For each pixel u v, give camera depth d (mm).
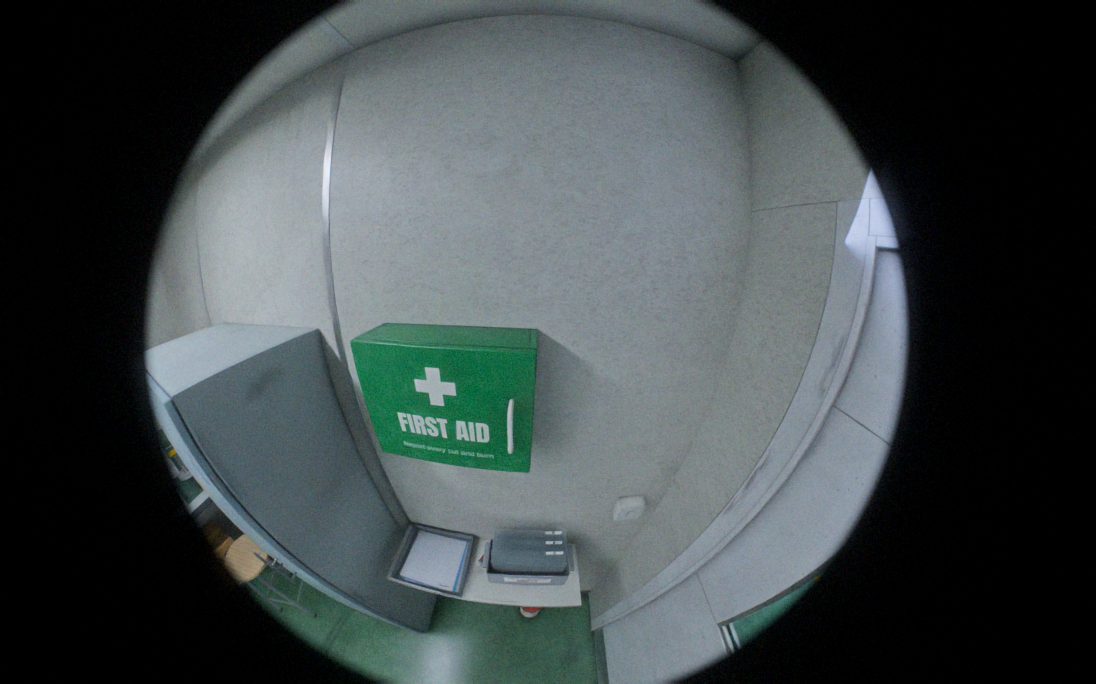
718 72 229
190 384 151
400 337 356
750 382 351
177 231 355
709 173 316
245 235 380
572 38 243
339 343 463
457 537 694
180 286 442
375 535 567
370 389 360
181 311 488
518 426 364
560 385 466
